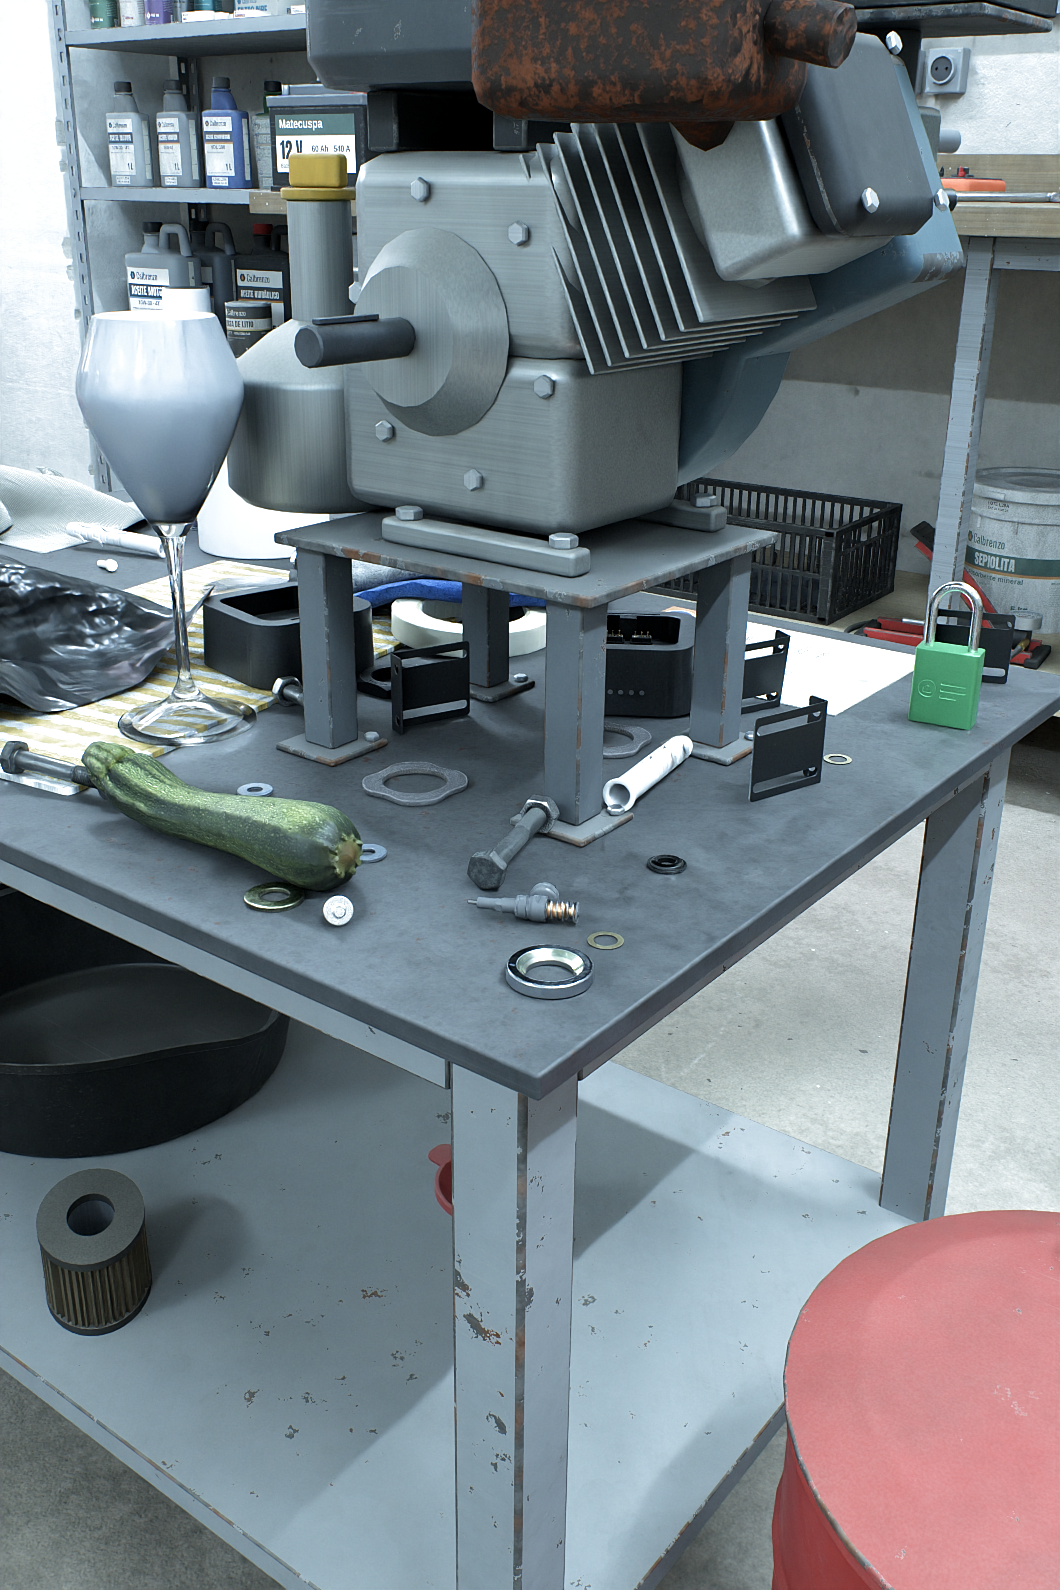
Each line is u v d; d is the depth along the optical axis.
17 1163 1.160
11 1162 1.161
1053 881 2.114
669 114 0.547
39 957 1.410
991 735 0.875
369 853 0.711
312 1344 0.983
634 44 0.533
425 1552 0.835
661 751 0.798
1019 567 2.537
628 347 0.668
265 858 0.665
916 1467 0.624
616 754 0.831
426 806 0.765
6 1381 1.214
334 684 0.816
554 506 0.718
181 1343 0.983
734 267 0.628
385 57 0.668
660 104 0.540
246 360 0.830
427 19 0.648
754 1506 1.107
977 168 2.665
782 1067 1.660
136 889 0.672
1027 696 0.943
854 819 0.756
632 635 0.949
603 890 0.677
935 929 1.023
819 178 0.599
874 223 0.614
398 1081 1.272
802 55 0.531
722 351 0.761
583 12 0.542
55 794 0.774
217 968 0.692
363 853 0.711
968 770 0.836
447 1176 1.018
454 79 0.657
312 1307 1.016
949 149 0.797
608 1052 0.636
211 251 3.761
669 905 0.664
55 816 0.748
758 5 0.527
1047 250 2.052
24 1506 1.100
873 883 2.101
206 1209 1.111
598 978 0.602
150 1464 0.892
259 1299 1.022
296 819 0.658
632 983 0.598
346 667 0.821
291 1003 0.664
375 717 0.891
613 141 0.650
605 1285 1.039
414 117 0.728
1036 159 2.599
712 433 0.786
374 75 0.680
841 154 0.596
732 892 0.676
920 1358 0.681
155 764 0.732
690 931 0.641
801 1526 0.659
